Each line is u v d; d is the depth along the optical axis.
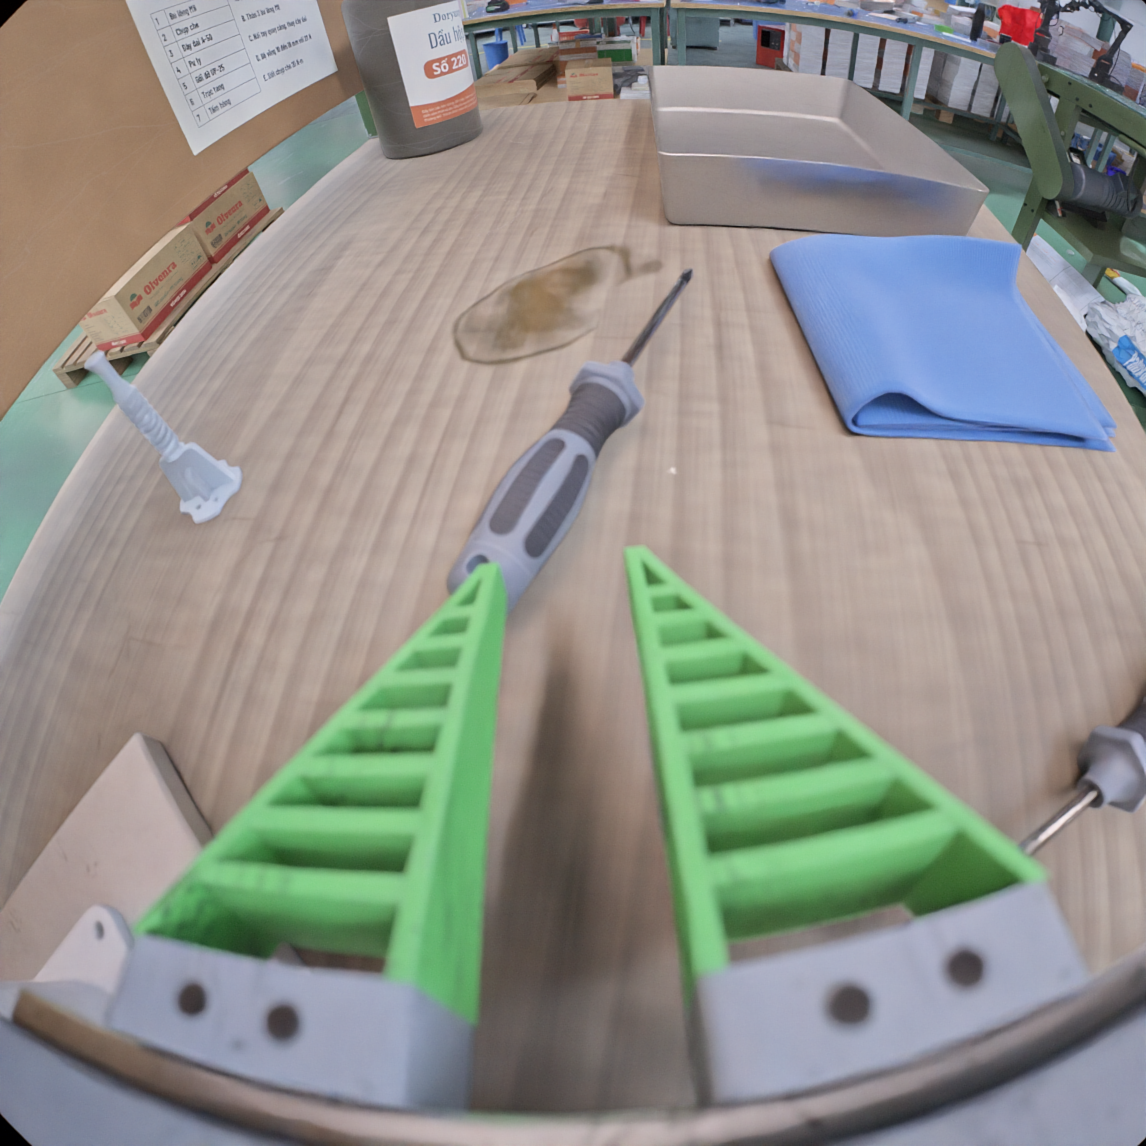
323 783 0.067
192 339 0.269
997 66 1.135
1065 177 1.093
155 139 0.200
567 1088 0.094
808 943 0.107
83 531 0.198
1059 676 0.130
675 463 0.181
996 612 0.143
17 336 0.159
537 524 0.147
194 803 0.134
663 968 0.108
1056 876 0.102
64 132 0.143
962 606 0.145
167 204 0.227
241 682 0.154
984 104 2.555
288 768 0.066
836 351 0.183
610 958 0.110
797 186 0.233
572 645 0.152
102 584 0.181
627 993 0.106
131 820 0.119
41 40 0.103
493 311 0.236
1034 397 0.172
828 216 0.246
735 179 0.235
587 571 0.163
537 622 0.156
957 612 0.144
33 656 0.166
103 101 0.156
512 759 0.137
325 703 0.148
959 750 0.125
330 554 0.175
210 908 0.052
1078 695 0.126
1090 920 0.093
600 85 2.329
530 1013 0.104
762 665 0.076
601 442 0.170
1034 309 0.220
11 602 0.183
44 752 0.144
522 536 0.145
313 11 0.275
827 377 0.186
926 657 0.139
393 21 0.273
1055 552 0.150
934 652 0.139
